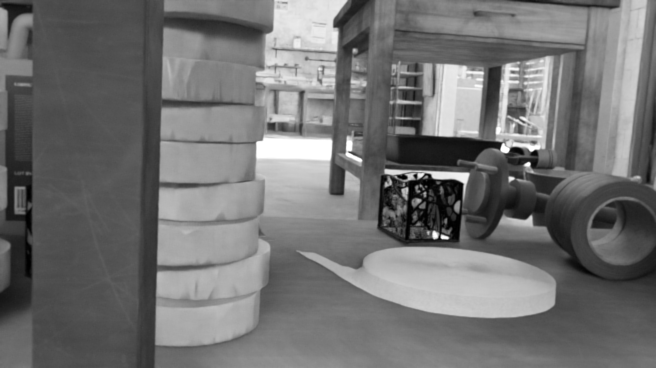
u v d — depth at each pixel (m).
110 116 0.272
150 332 0.318
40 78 0.266
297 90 9.707
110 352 0.284
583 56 2.006
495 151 0.874
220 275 0.447
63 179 0.273
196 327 0.430
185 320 0.428
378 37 1.900
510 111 13.979
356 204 2.540
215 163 0.433
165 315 0.426
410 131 10.505
